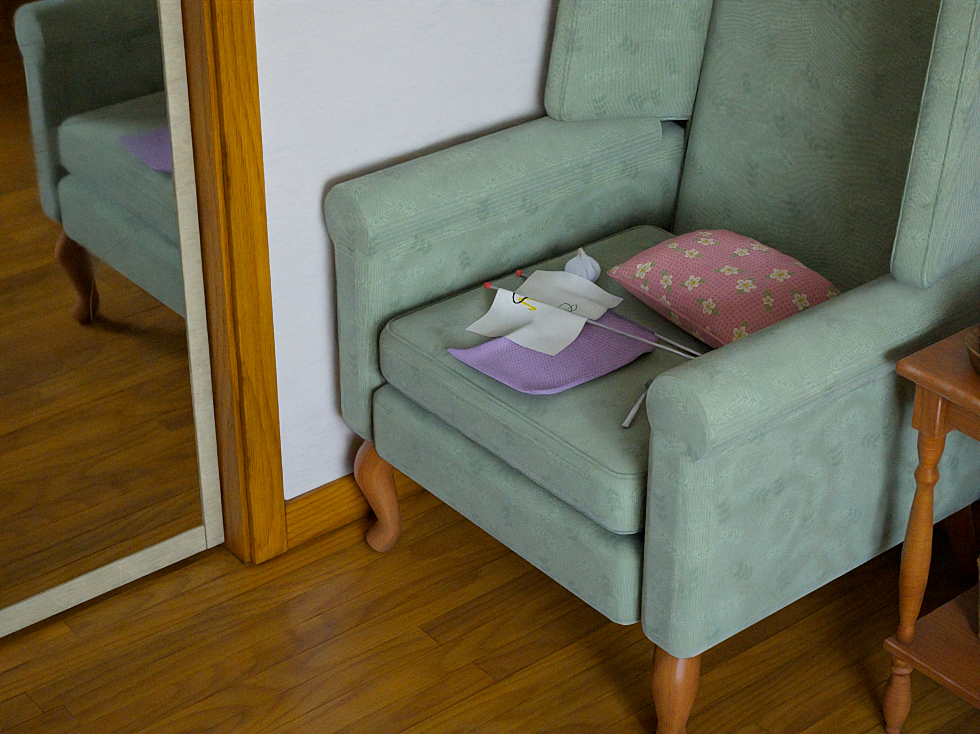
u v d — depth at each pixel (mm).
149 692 2769
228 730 2700
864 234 2820
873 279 2820
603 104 2973
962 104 2413
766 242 2984
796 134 2889
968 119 2427
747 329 2626
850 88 2790
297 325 2907
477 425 2657
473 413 2655
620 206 3052
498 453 2643
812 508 2523
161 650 2850
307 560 3040
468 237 2872
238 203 2729
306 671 2809
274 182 2775
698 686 2561
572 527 2565
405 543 3079
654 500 2413
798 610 2932
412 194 2788
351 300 2828
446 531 3107
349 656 2838
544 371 2650
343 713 2730
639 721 2716
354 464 3000
